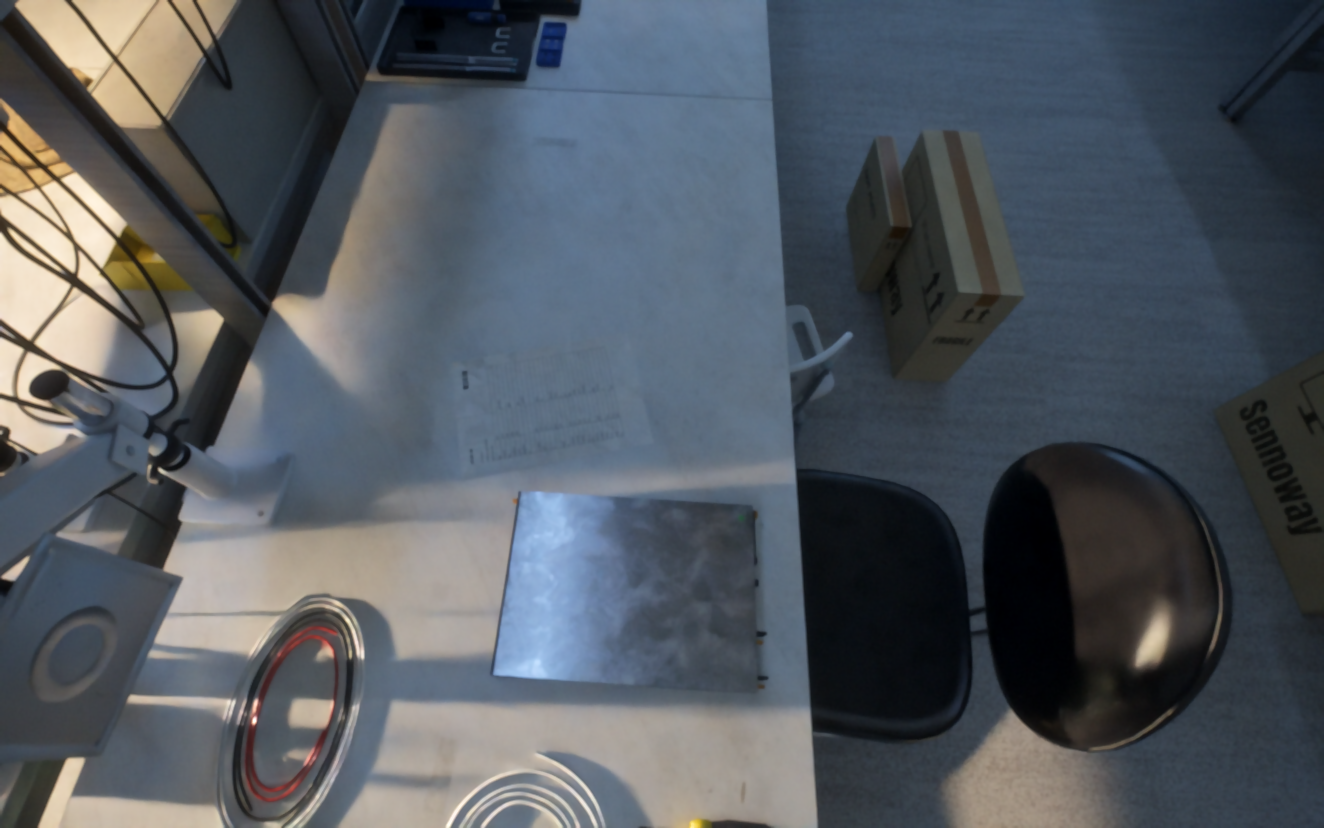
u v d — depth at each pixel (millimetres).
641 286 1075
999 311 1614
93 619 374
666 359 1006
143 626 413
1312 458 1616
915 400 1915
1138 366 1978
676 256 1106
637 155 1225
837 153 2421
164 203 850
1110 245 2212
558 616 778
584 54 1372
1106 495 798
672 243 1120
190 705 768
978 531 1724
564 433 943
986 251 1618
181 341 1015
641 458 925
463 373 990
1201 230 2249
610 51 1378
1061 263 2172
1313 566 1602
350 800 723
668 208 1160
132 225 838
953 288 1582
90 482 632
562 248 1113
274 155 1160
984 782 1446
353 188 1178
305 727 757
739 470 917
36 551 335
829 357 1197
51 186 1174
